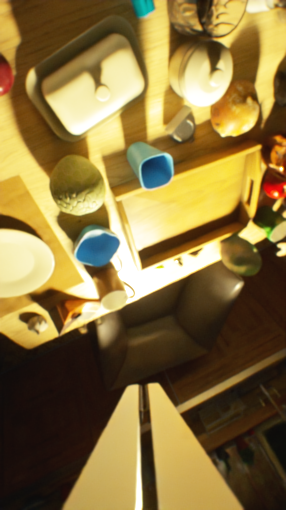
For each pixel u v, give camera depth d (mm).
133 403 136
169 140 527
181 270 845
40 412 1776
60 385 1868
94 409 1709
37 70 362
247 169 634
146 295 1301
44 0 330
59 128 426
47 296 686
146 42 402
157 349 1430
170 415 121
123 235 649
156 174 499
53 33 354
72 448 1584
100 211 576
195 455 91
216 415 2001
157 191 589
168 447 97
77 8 347
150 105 467
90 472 86
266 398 2023
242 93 471
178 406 1582
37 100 387
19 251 553
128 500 73
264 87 530
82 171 434
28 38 348
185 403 1585
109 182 538
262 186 704
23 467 1570
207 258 857
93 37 365
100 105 382
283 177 660
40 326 705
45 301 697
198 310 1346
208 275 1261
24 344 785
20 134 419
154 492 1789
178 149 549
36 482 1472
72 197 429
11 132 412
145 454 1930
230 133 526
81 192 429
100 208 571
